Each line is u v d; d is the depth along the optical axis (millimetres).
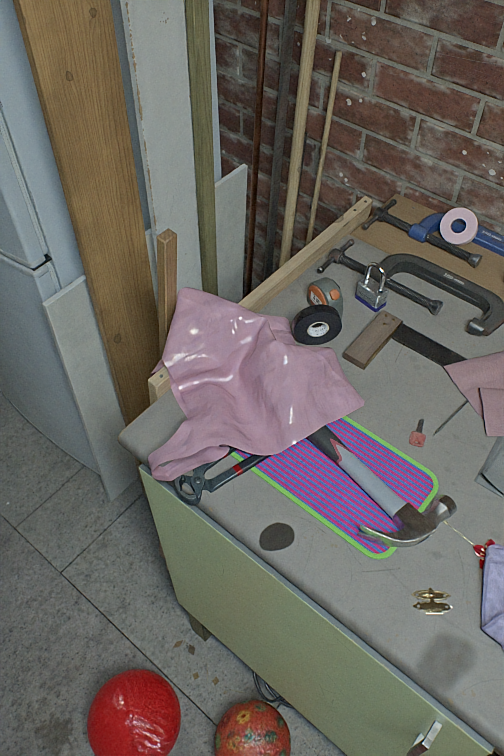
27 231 1191
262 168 1580
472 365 1040
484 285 1177
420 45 1120
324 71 1285
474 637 793
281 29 1293
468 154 1188
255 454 939
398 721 910
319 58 1274
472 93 1114
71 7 862
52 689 1623
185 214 1316
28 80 1033
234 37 1381
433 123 1200
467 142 1175
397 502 875
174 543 1139
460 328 1111
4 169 1084
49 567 1820
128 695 1423
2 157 1069
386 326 1092
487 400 990
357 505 900
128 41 975
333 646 892
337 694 1042
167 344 992
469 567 848
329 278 1097
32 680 1636
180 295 1010
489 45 1044
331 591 828
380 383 1037
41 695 1615
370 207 1286
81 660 1666
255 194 1507
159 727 1406
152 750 1394
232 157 1628
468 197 1246
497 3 999
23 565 1824
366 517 888
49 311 1238
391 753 1049
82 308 1313
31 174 1131
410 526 852
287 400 941
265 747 1396
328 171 1442
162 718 1417
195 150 1258
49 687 1626
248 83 1441
